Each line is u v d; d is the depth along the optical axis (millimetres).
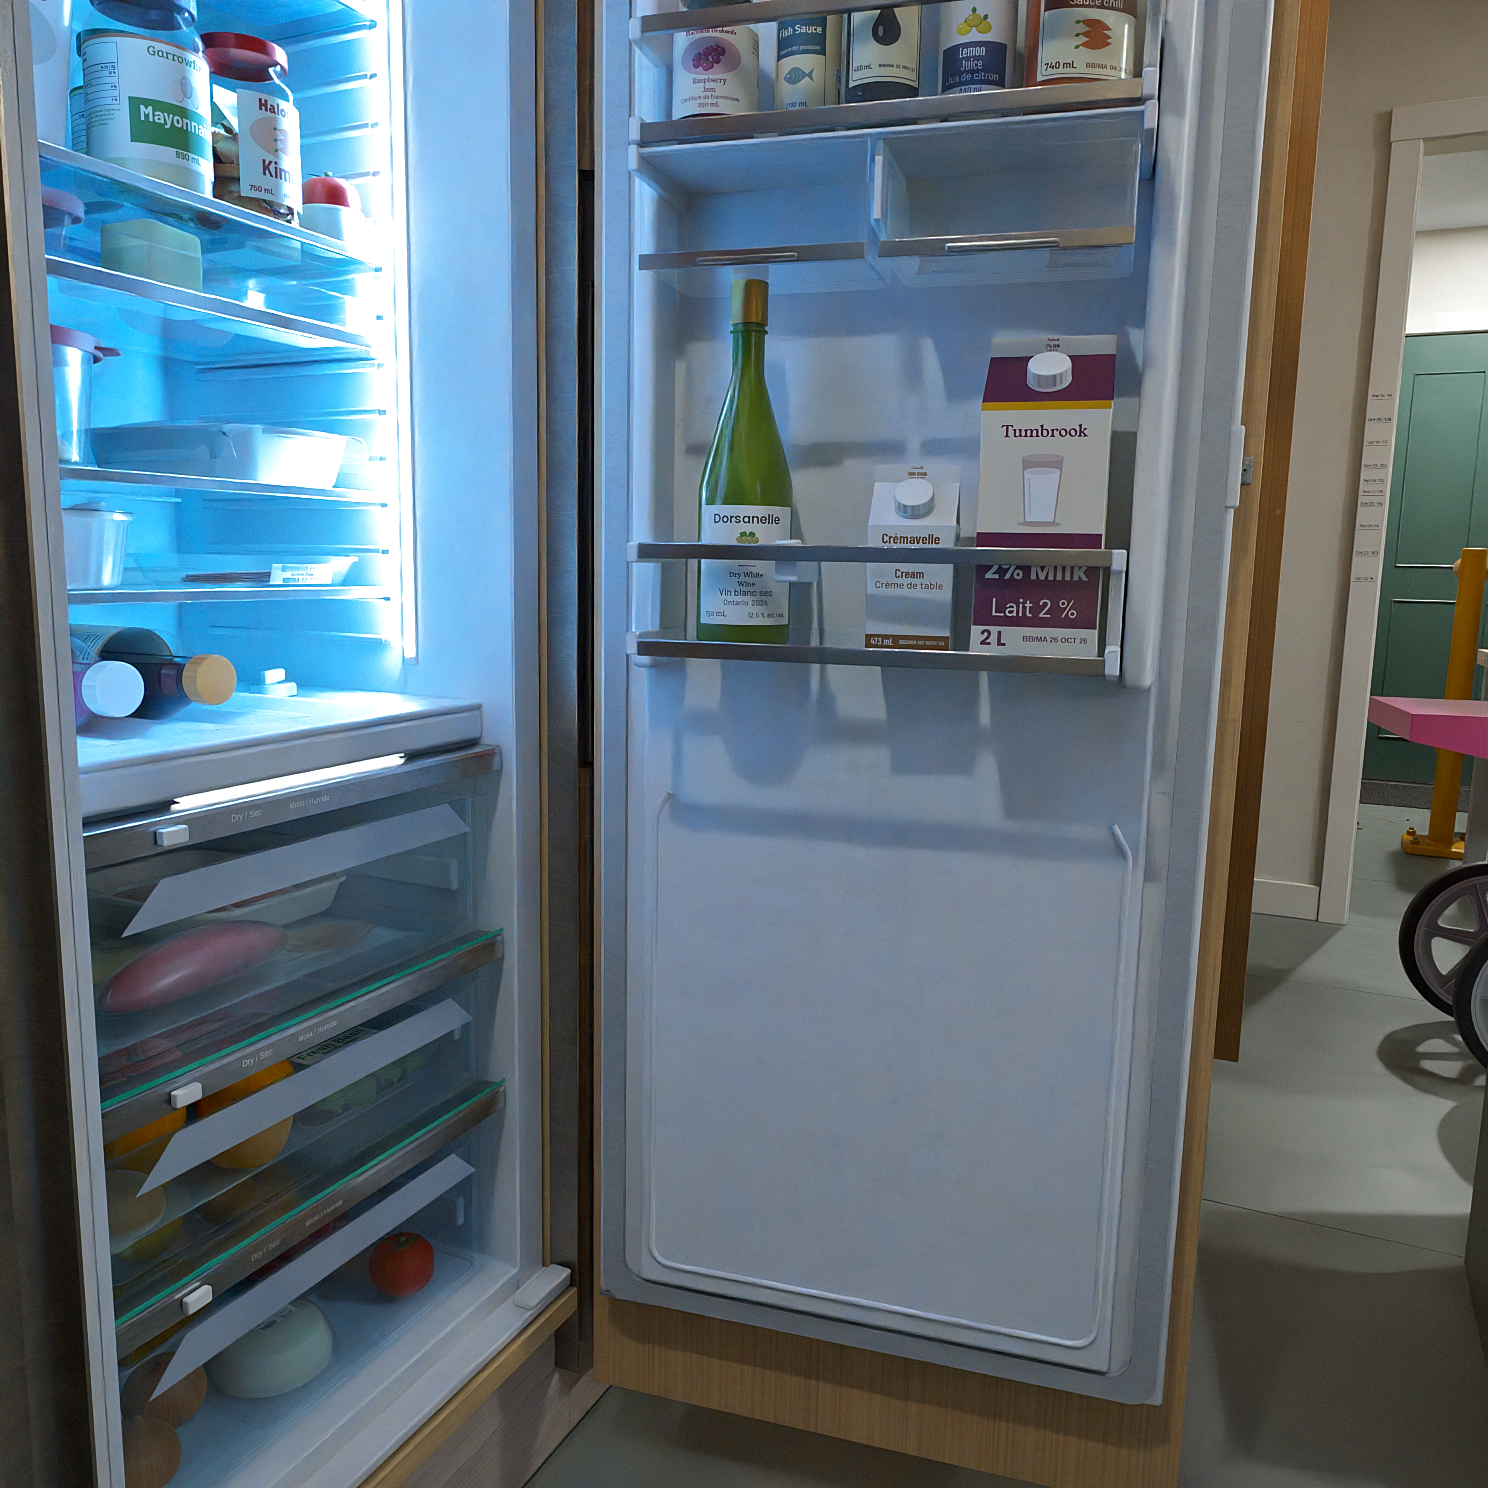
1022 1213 1099
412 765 1078
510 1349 1209
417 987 1110
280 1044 963
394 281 1182
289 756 979
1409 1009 2776
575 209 1145
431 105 1138
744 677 1106
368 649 1256
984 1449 1194
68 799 765
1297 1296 1670
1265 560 2075
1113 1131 1064
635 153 948
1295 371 2019
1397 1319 1623
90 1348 814
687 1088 1182
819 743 1094
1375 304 3212
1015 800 1049
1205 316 963
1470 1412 1445
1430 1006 2798
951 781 1063
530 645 1207
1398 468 5594
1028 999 1070
